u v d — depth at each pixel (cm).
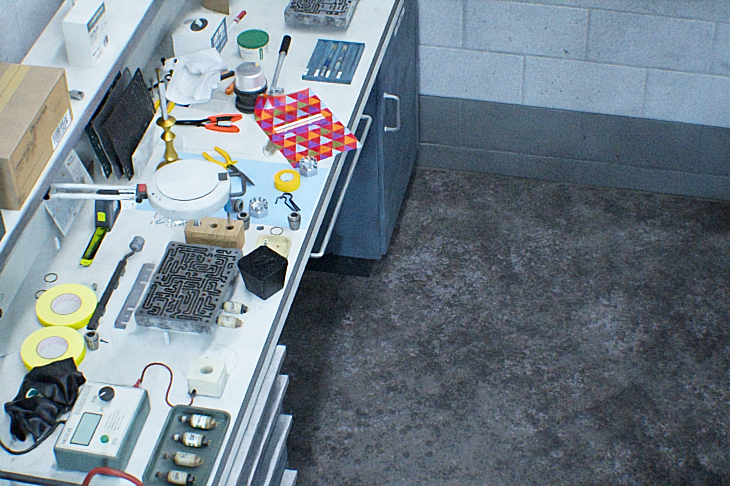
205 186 304.8
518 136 507.3
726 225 496.3
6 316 334.5
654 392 438.1
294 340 458.5
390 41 434.3
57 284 342.6
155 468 298.7
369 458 421.1
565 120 498.9
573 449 421.9
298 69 408.4
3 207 284.3
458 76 496.3
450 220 501.1
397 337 458.6
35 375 316.4
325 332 460.9
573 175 513.1
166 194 303.3
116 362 322.7
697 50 470.4
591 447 422.2
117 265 344.2
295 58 412.7
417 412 434.3
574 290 473.2
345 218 464.2
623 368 446.1
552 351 452.4
